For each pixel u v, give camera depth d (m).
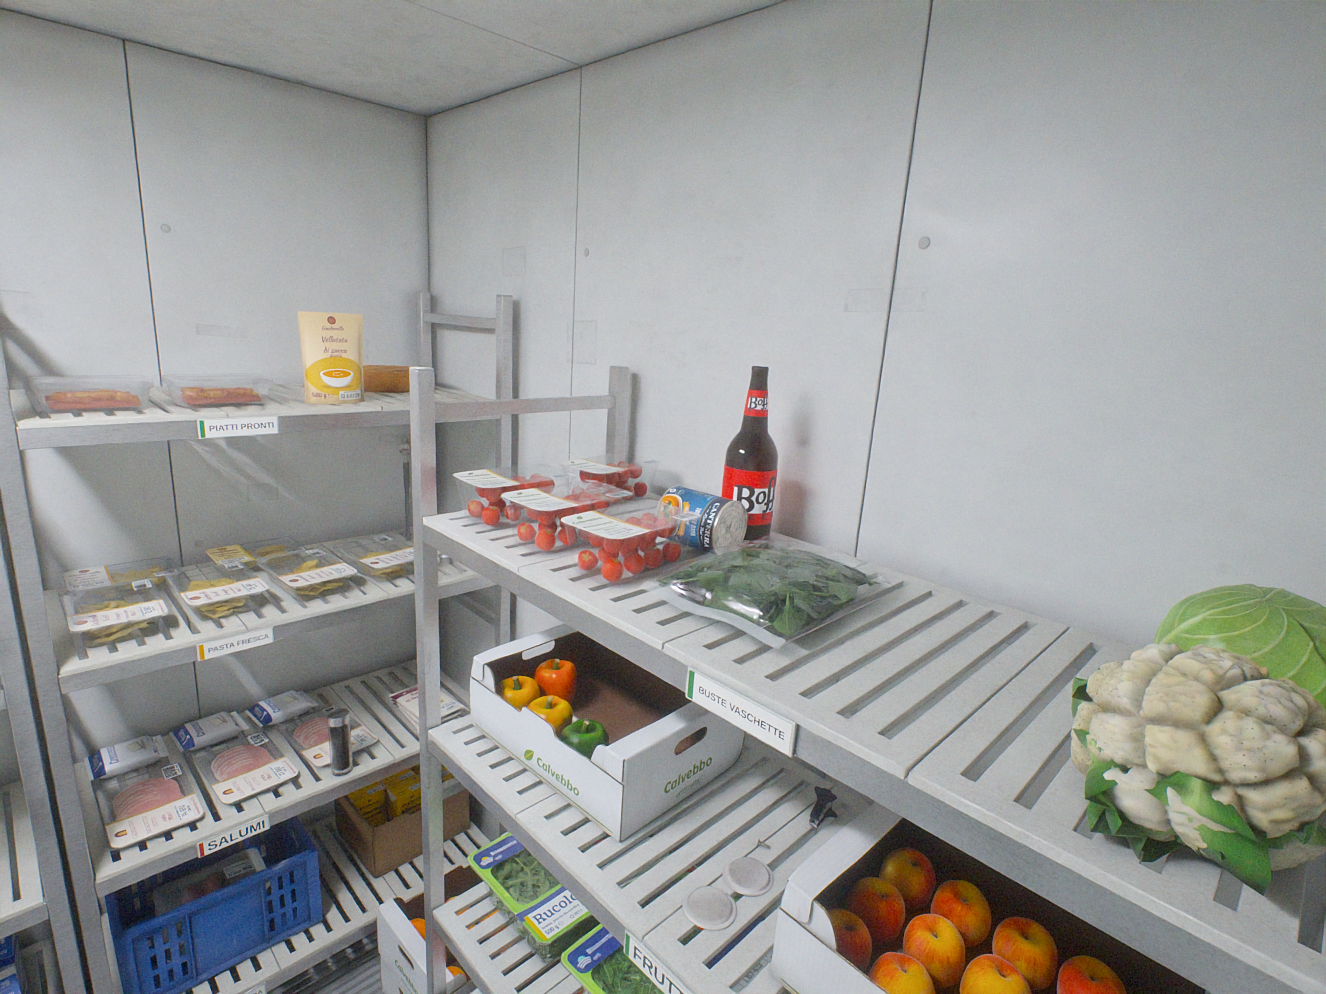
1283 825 0.434
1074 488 0.880
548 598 0.906
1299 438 0.721
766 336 1.188
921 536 1.035
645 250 1.367
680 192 1.283
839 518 1.132
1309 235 0.696
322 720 1.834
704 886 0.928
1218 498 0.776
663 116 1.288
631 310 1.418
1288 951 0.411
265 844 1.893
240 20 1.297
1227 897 0.818
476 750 1.191
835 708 0.647
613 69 1.365
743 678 0.690
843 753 0.606
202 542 1.738
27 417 1.136
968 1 0.893
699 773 1.121
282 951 1.664
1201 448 0.782
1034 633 0.841
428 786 1.272
